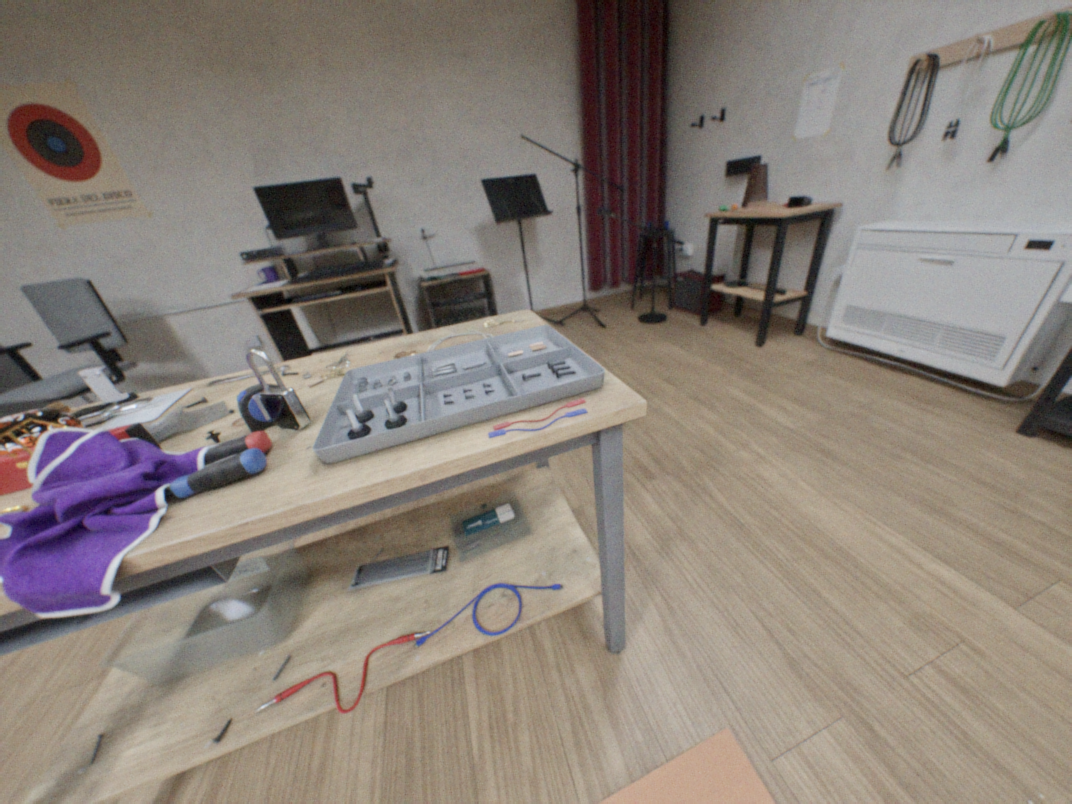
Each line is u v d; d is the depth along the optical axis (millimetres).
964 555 974
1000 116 1355
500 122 2717
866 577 957
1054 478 1150
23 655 1064
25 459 487
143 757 635
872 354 2014
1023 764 636
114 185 2214
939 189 1606
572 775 700
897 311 1712
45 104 1990
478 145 2737
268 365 499
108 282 2402
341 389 611
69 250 2275
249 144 2330
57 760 646
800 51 1982
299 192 2320
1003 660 767
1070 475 1152
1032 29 1230
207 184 2349
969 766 643
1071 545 959
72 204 2191
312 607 852
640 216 3358
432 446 467
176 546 375
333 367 767
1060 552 947
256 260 2326
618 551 682
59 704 931
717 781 664
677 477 1371
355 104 2410
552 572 854
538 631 945
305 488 423
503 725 782
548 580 838
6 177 2060
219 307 2660
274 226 2356
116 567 357
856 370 1886
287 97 2291
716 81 2524
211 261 2529
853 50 1763
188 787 754
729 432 1569
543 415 499
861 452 1362
